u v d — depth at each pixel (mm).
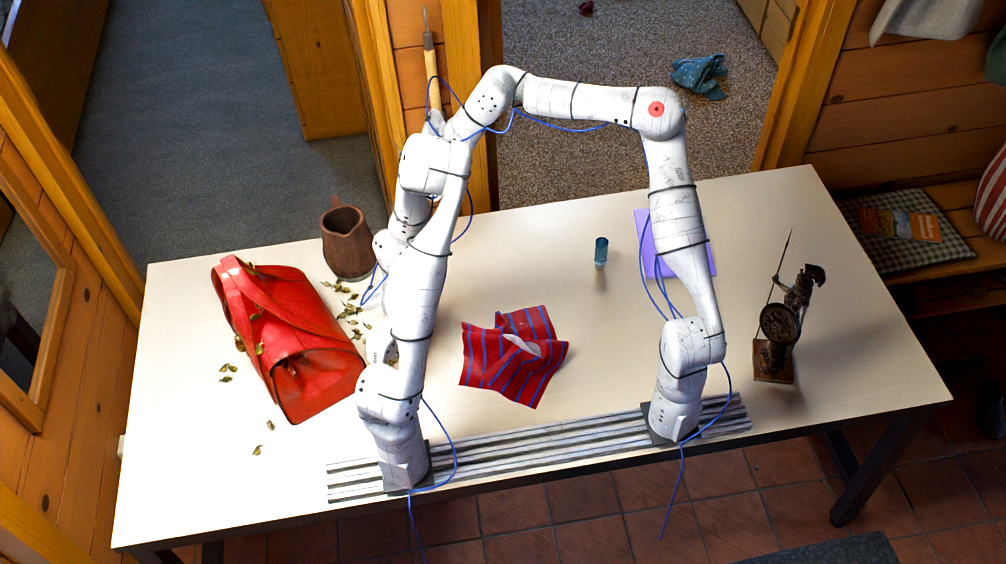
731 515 2331
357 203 3181
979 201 2338
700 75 3477
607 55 3713
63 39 3484
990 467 2390
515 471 1671
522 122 3444
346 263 1928
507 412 1758
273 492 1663
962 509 2313
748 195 2135
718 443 1703
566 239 2064
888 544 2251
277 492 1663
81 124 3556
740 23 3827
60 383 1910
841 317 1879
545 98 1498
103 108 3620
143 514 1644
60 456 1857
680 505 2355
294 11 2957
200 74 3748
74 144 3473
